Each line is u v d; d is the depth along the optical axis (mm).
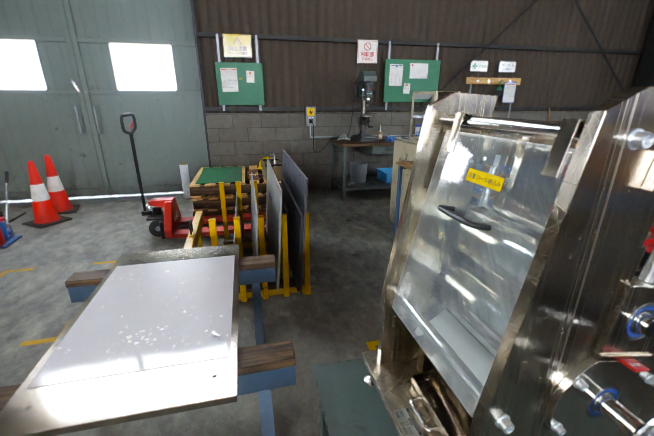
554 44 5850
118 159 4971
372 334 2133
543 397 519
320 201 4898
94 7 4336
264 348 1112
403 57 5315
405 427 748
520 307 458
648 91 377
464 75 5654
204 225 3960
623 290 477
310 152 5378
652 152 408
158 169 5136
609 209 422
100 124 4743
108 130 4821
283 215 2307
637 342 514
